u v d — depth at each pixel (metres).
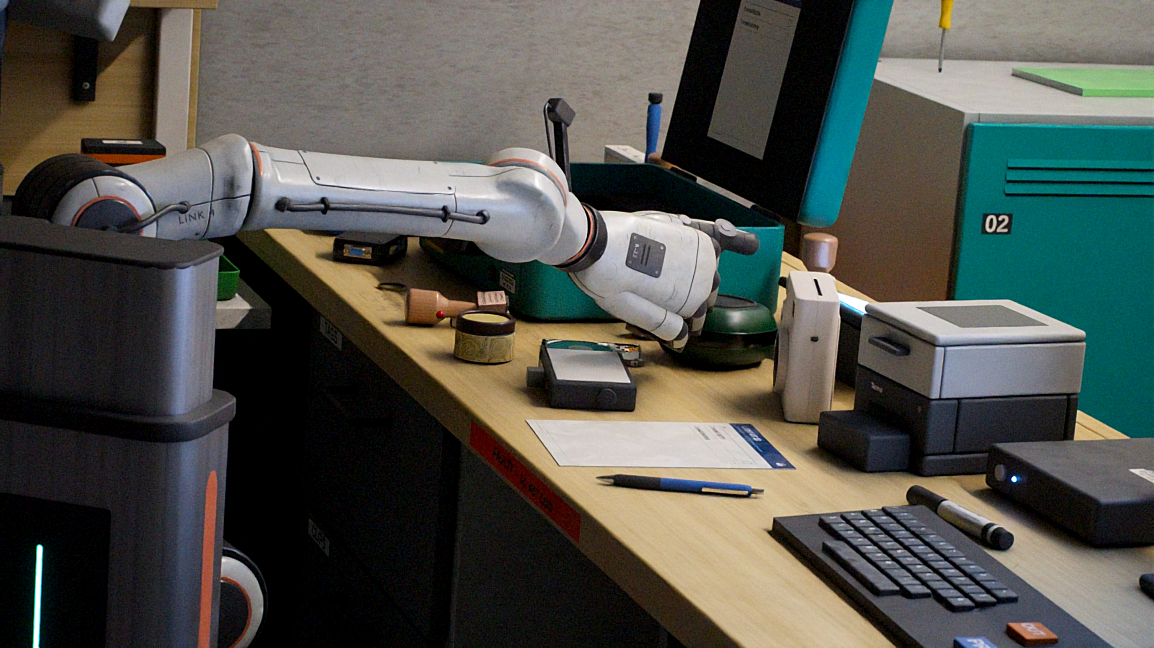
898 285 3.715
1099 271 3.638
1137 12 4.100
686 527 2.412
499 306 3.012
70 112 3.636
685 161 3.427
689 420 2.747
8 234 2.324
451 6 3.775
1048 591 2.317
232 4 3.682
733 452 2.645
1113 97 3.764
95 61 3.615
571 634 2.949
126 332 2.283
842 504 2.512
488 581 2.905
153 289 2.271
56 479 2.307
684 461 2.603
